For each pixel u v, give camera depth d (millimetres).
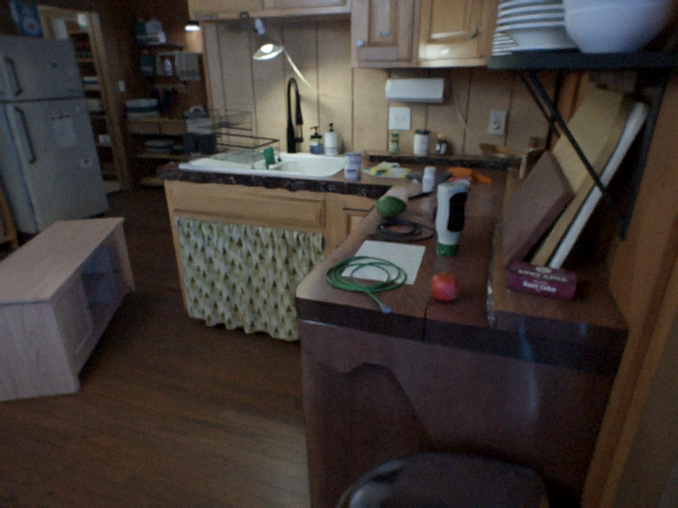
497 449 894
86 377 2126
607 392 773
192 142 2117
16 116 3349
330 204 1964
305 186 1964
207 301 2365
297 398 1979
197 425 1830
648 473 583
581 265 958
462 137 2253
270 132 2596
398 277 999
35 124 3507
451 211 1065
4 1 3920
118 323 2587
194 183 2168
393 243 1199
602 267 947
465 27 1604
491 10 1309
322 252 2068
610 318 751
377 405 1006
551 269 855
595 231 1014
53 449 1717
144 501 1505
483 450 906
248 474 1604
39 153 3563
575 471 852
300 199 1991
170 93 5569
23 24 3617
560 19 730
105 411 1909
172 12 5164
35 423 1846
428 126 2289
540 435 849
